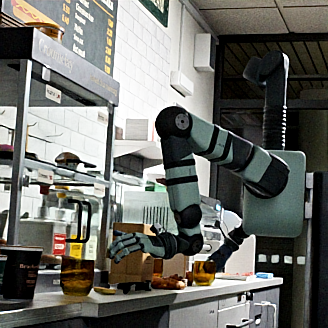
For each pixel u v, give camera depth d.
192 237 1.949
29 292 1.631
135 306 1.909
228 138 2.000
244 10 5.237
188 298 2.392
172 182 1.936
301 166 2.163
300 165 2.163
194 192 1.939
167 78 4.634
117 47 3.811
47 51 1.898
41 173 1.881
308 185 2.235
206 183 5.676
